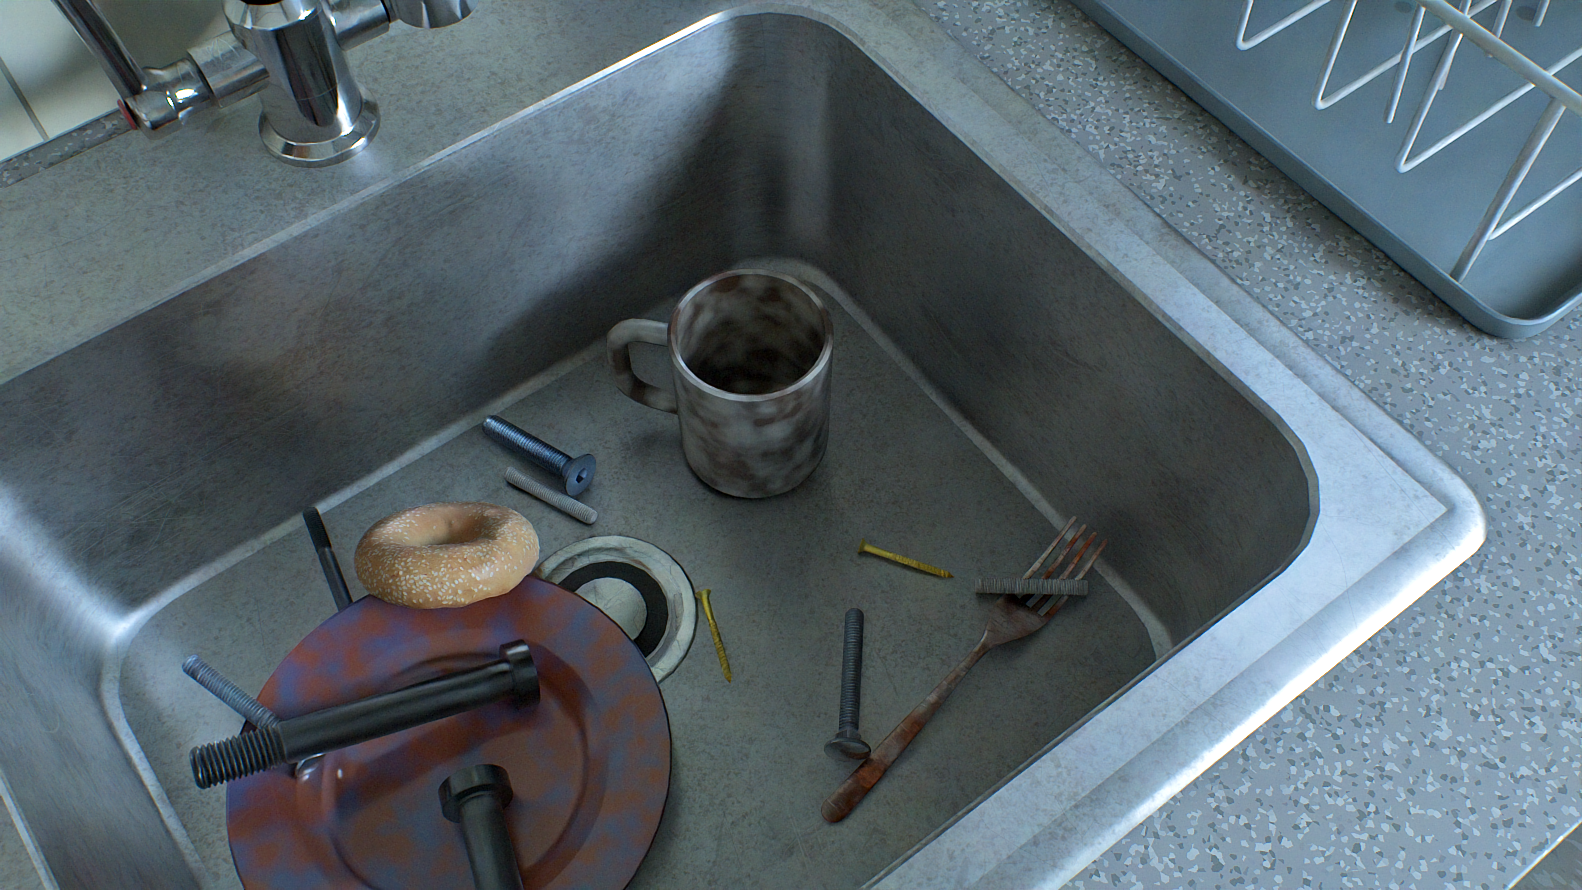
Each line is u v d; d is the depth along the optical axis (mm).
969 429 794
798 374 787
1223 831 505
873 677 718
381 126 679
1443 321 622
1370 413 592
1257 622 544
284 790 672
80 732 644
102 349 625
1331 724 526
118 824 609
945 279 748
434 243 701
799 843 675
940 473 781
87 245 640
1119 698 528
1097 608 739
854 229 800
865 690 715
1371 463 582
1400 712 528
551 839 670
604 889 645
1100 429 698
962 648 727
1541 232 643
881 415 801
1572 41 708
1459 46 706
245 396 691
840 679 718
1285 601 549
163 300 628
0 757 523
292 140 660
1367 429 589
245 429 704
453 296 732
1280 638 541
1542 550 563
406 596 681
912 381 813
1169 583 712
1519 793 512
